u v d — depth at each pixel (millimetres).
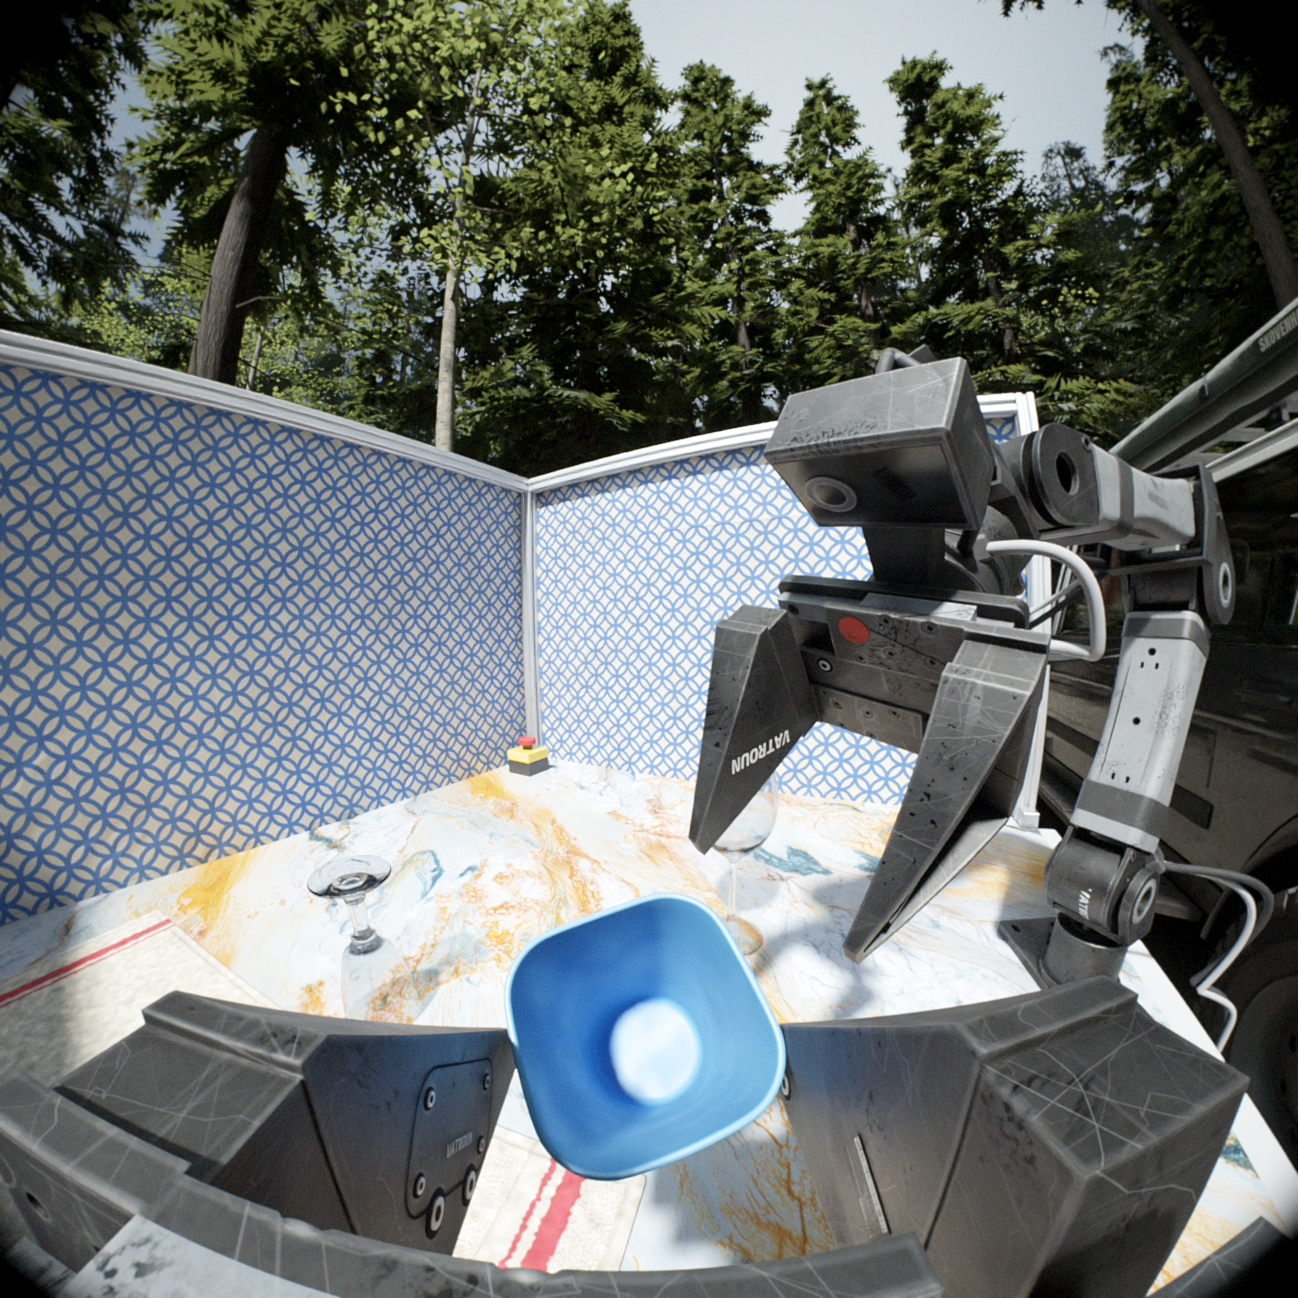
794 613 188
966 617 121
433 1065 56
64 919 299
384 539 757
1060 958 265
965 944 354
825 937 403
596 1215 159
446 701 898
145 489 413
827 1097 62
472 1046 72
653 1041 157
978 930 370
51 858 315
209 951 325
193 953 312
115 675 398
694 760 919
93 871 356
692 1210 163
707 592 877
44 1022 179
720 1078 116
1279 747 569
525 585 1085
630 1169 67
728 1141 204
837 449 124
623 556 967
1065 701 1826
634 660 973
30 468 291
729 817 183
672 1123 98
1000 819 126
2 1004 173
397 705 795
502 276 6806
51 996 204
